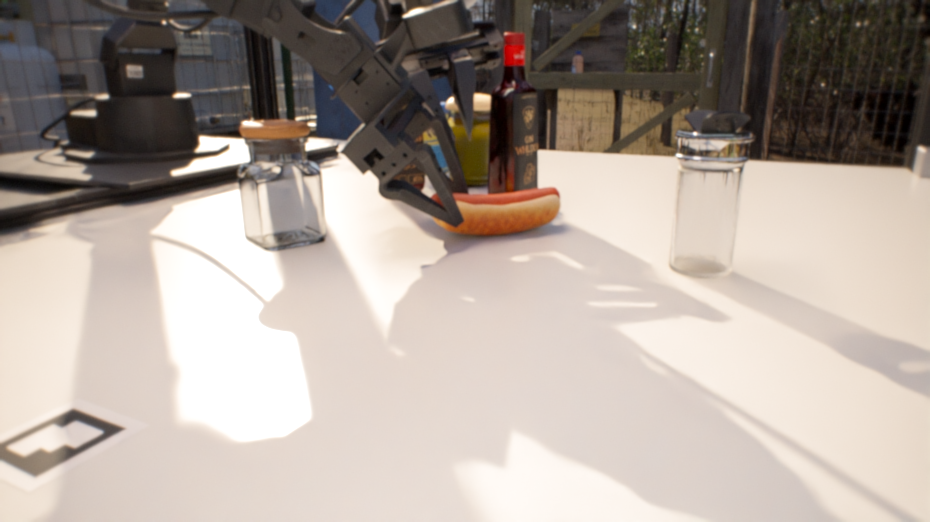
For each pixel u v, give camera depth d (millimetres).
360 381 308
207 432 266
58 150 965
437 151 871
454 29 466
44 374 317
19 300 418
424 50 642
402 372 316
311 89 5670
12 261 502
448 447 254
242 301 413
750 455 248
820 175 859
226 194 759
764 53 3021
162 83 905
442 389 300
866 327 366
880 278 449
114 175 738
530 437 260
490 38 639
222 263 493
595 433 263
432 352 338
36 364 328
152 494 227
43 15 4283
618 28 5153
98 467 243
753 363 323
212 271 474
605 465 242
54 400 292
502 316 386
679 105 3218
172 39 896
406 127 514
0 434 265
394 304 406
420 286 439
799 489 228
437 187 501
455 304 406
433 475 237
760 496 224
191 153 865
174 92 925
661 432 263
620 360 328
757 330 363
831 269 469
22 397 295
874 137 6283
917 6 5520
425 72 605
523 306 402
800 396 291
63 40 4269
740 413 277
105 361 330
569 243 542
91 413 281
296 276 462
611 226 597
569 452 250
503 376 312
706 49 3094
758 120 3117
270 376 313
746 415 276
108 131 857
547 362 326
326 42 477
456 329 367
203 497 226
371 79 498
